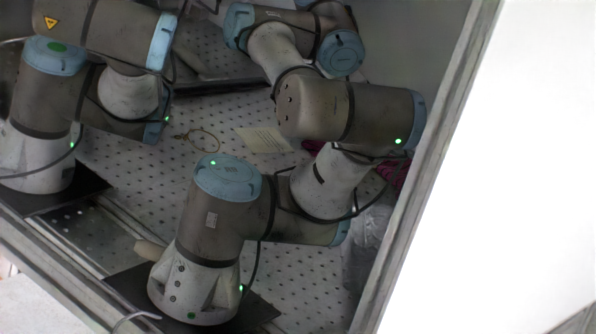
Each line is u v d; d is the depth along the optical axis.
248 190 1.795
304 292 2.051
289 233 1.848
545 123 1.681
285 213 1.832
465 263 1.719
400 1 2.494
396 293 1.595
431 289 1.675
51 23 1.743
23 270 2.008
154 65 1.760
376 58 2.554
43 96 1.963
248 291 1.934
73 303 1.956
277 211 1.828
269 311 1.937
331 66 1.844
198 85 2.488
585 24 1.614
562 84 1.657
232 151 2.353
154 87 1.925
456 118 1.481
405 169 2.465
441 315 1.750
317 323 1.993
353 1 2.558
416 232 1.547
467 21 1.446
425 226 1.558
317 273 2.105
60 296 1.969
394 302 1.605
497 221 1.729
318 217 1.816
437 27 2.458
